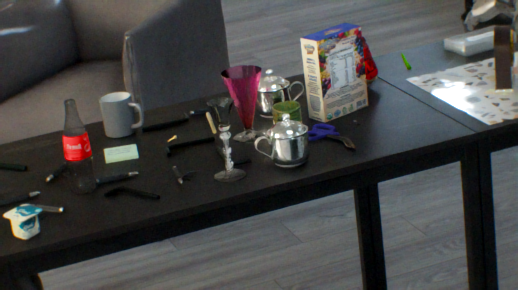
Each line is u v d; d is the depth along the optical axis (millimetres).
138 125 3136
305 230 4309
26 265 2604
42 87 4486
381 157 2828
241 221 4439
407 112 3074
